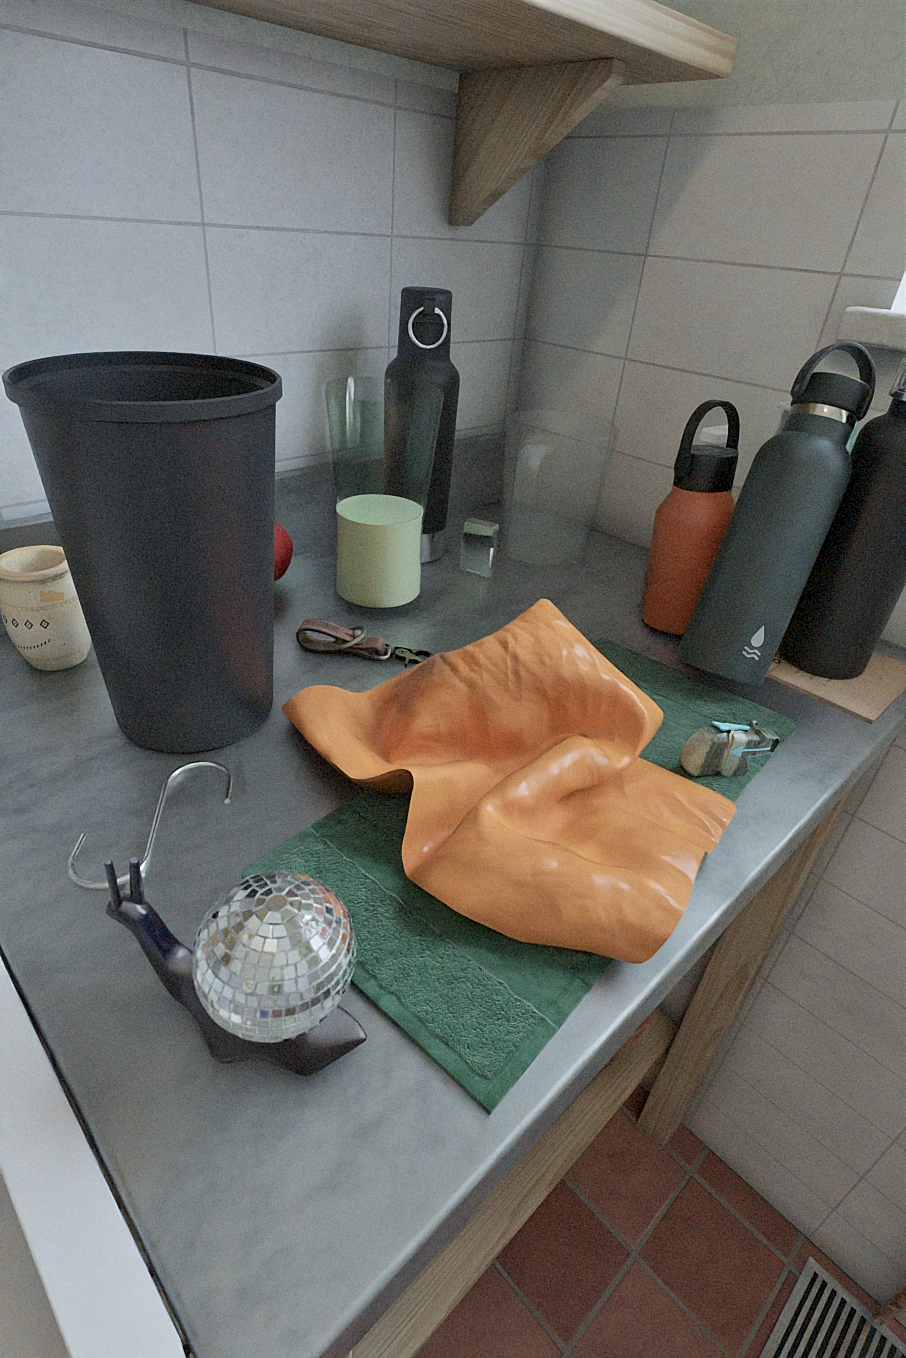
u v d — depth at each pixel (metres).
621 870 0.359
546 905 0.350
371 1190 0.271
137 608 0.406
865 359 0.536
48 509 0.586
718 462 0.591
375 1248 0.256
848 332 0.606
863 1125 0.895
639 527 0.847
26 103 0.467
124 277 0.550
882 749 0.579
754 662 0.553
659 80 0.627
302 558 0.759
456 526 0.870
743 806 0.472
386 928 0.367
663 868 0.368
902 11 0.534
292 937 0.264
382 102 0.628
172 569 0.394
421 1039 0.319
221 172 0.564
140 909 0.313
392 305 0.727
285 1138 0.285
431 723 0.471
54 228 0.506
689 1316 0.950
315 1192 0.270
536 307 0.851
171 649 0.424
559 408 0.874
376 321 0.722
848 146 0.584
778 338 0.670
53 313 0.528
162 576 0.395
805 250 0.630
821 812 0.491
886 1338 0.941
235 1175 0.272
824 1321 0.950
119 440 0.349
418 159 0.675
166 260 0.565
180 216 0.558
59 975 0.337
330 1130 0.288
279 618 0.645
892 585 0.561
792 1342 0.930
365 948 0.356
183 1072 0.303
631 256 0.746
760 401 0.700
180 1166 0.274
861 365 0.543
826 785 0.496
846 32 0.562
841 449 0.525
